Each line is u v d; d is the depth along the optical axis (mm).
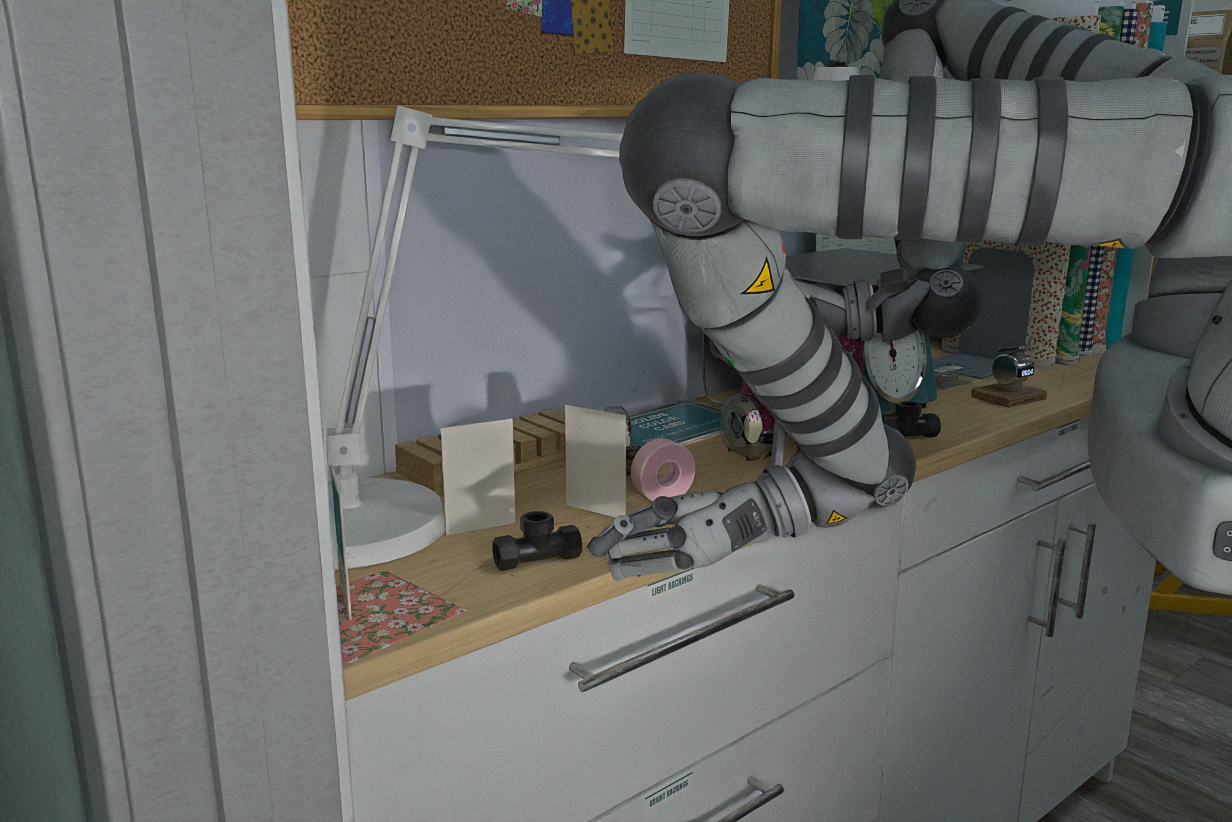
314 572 615
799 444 866
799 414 824
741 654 1153
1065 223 605
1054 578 1558
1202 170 576
